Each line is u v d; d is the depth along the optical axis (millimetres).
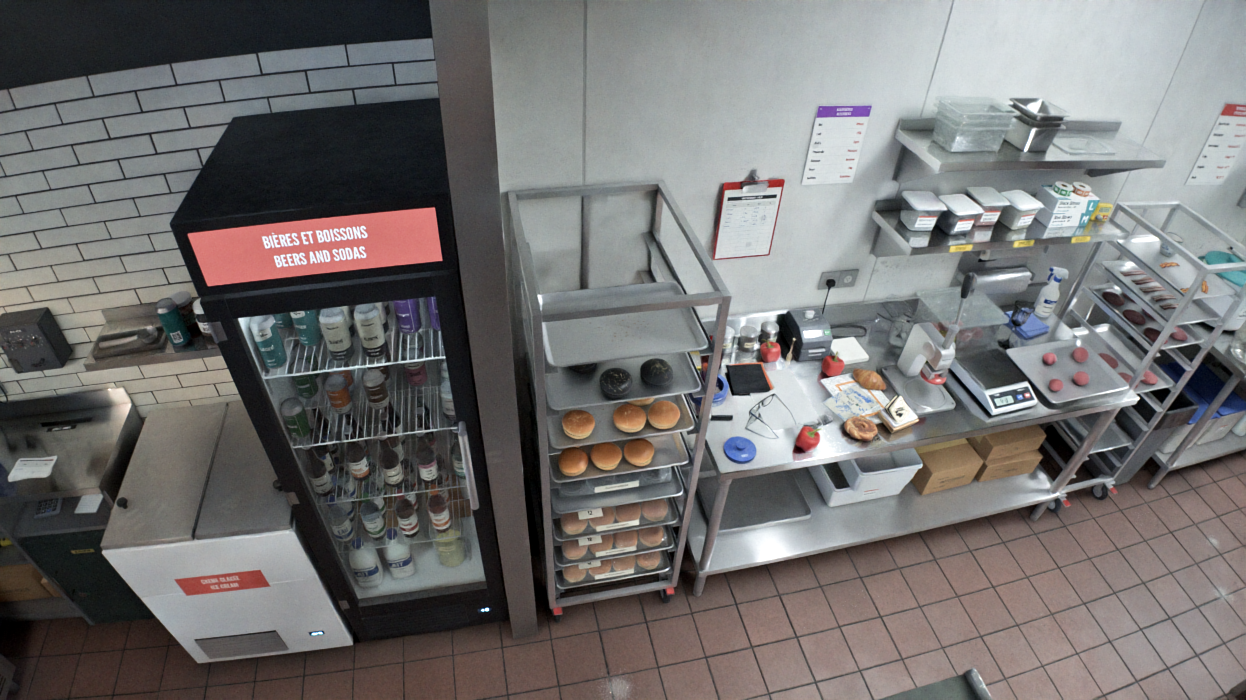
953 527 3134
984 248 2385
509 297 2444
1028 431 3027
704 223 2409
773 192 2348
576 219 2291
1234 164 2763
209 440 2271
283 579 2193
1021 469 3073
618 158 2174
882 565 2975
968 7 2047
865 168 2391
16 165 1736
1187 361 2692
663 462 2217
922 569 2958
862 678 2577
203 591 2153
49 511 2234
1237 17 2233
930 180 2484
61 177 1796
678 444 2267
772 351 2606
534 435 2731
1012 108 2202
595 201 2261
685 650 2663
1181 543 3039
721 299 1758
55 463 2126
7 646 2466
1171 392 2792
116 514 2012
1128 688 2491
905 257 2717
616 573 2588
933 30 2082
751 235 2452
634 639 2695
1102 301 2792
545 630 2714
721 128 2177
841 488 3030
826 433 2374
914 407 2461
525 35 1859
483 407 1799
